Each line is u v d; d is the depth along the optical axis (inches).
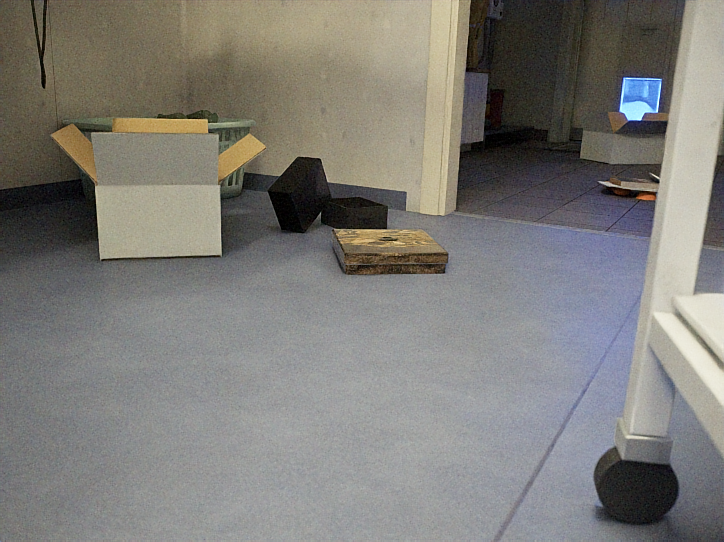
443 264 54.86
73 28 77.18
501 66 193.61
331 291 49.52
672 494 23.61
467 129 145.98
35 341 38.45
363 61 79.76
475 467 27.48
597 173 123.85
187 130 68.76
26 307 43.86
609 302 49.32
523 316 45.67
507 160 139.32
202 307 45.12
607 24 181.55
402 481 26.34
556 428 30.85
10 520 23.12
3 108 71.48
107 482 25.53
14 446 27.68
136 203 54.64
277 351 38.38
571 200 93.15
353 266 53.70
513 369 37.11
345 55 80.74
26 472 25.93
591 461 28.21
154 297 46.76
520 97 192.90
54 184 78.29
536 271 56.85
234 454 27.78
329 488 25.72
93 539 22.37
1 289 47.22
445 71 74.64
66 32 76.48
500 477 26.84
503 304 48.01
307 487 25.73
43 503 24.12
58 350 37.35
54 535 22.47
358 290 49.99
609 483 23.87
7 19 70.21
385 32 77.60
